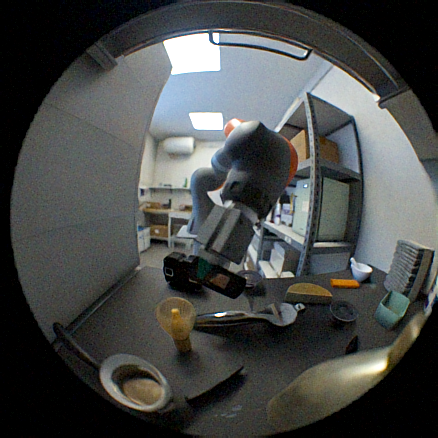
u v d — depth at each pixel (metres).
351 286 0.310
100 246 0.217
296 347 0.155
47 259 0.060
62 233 0.106
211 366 0.124
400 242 0.210
